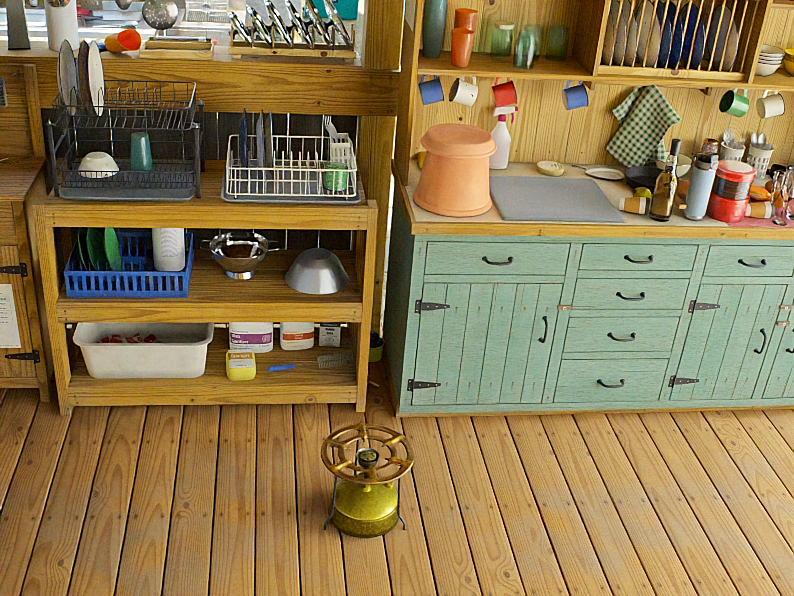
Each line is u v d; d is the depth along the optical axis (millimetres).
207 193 3291
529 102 3642
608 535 3193
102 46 3435
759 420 3862
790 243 3442
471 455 3527
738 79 3448
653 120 3626
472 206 3248
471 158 3145
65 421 3519
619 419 3799
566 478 3447
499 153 3642
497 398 3634
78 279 3413
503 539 3141
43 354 3503
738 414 3890
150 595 2811
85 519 3072
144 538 3019
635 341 3579
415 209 3274
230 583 2880
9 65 3316
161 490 3227
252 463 3391
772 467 3590
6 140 3453
